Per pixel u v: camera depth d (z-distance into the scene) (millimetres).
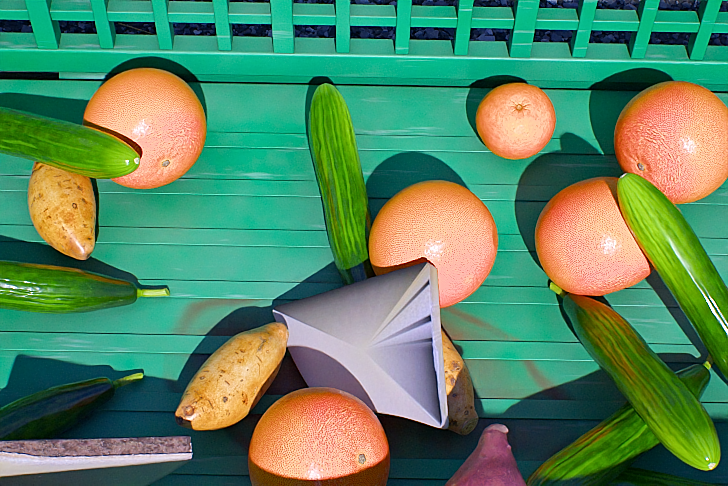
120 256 1087
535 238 1043
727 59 1165
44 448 879
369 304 995
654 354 953
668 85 1072
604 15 1131
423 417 944
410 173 1135
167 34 1147
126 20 1136
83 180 1081
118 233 1097
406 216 999
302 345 1020
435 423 937
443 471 984
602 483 913
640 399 920
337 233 1060
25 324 1051
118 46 1166
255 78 1195
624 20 1128
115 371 1029
